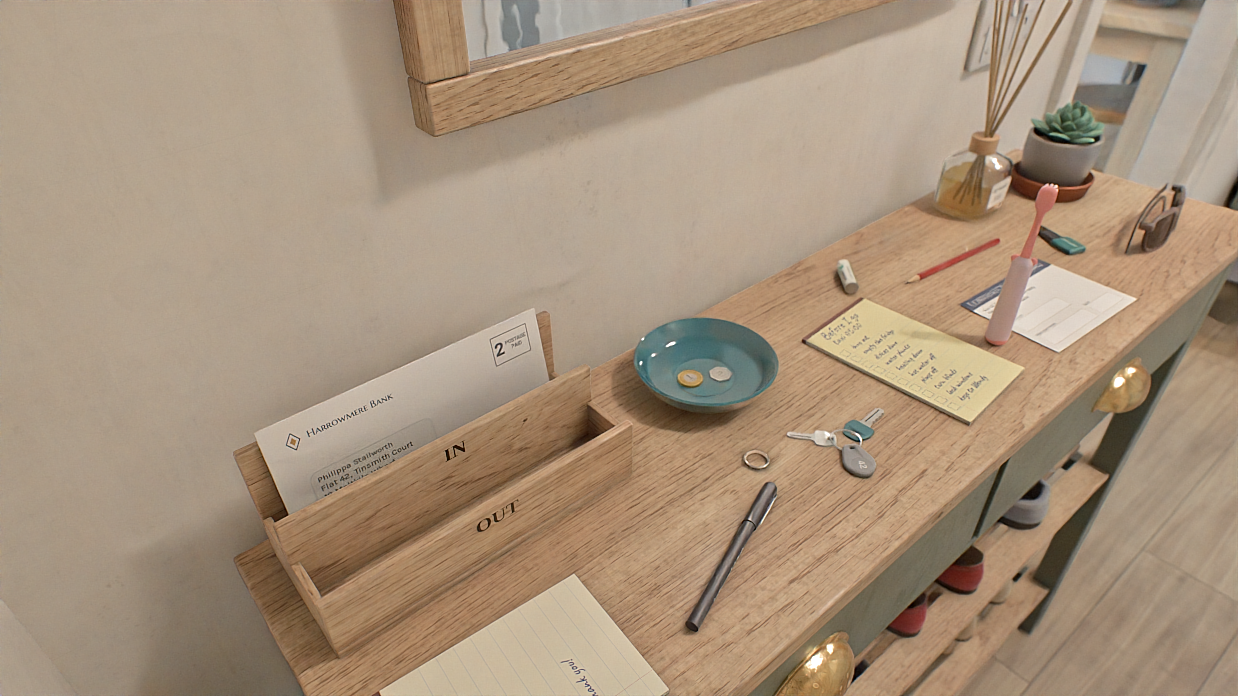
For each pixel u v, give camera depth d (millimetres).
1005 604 1318
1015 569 1038
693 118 705
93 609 544
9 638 475
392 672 492
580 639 502
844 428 660
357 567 543
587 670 485
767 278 858
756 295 831
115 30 402
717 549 563
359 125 506
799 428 664
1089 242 907
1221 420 1860
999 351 745
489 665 489
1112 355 738
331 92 485
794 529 577
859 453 631
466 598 534
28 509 485
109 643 565
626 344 794
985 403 679
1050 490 1148
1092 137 985
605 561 556
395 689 478
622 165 674
